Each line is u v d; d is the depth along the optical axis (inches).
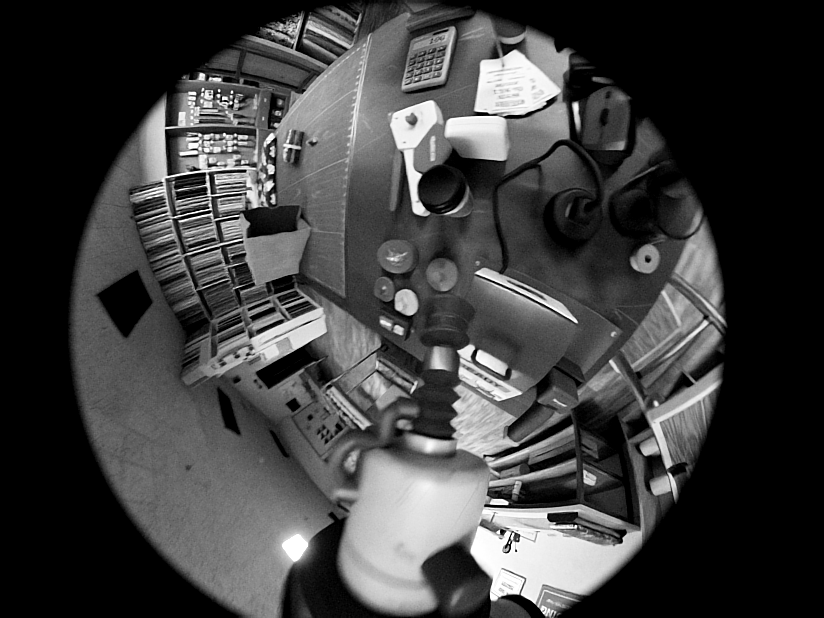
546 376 7.23
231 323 84.89
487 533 38.78
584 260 5.15
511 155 4.97
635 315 3.61
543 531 17.82
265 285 110.13
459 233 9.49
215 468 32.85
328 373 193.66
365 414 49.92
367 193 12.19
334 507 118.51
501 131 3.27
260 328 89.03
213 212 55.62
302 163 15.32
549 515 14.25
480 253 9.25
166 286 43.18
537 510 17.67
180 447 21.76
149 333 26.83
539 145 3.69
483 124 3.40
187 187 29.87
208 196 43.86
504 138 3.59
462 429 72.72
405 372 71.84
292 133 11.39
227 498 26.19
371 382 115.46
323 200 16.19
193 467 21.95
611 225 3.27
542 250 6.65
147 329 25.82
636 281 3.15
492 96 2.94
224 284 80.79
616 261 3.77
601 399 24.51
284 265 24.94
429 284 12.86
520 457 45.21
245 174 54.54
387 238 13.33
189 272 56.42
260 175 27.98
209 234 56.50
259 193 33.02
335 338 123.59
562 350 5.04
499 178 6.17
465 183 5.14
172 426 23.31
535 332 5.74
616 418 20.56
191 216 44.15
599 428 25.28
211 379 79.18
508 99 2.67
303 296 128.52
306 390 227.39
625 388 18.39
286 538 32.12
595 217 3.33
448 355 1.99
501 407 12.90
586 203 2.91
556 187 4.46
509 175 5.58
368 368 107.80
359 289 19.06
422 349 16.61
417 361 72.23
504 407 12.66
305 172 15.83
